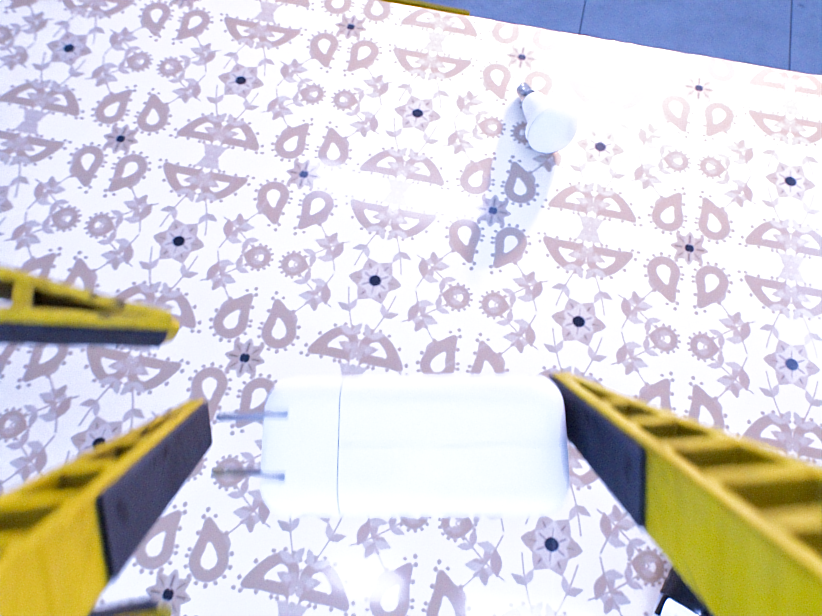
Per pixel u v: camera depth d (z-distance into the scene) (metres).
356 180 0.509
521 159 0.519
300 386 0.114
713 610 0.070
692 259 0.488
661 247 0.492
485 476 0.106
